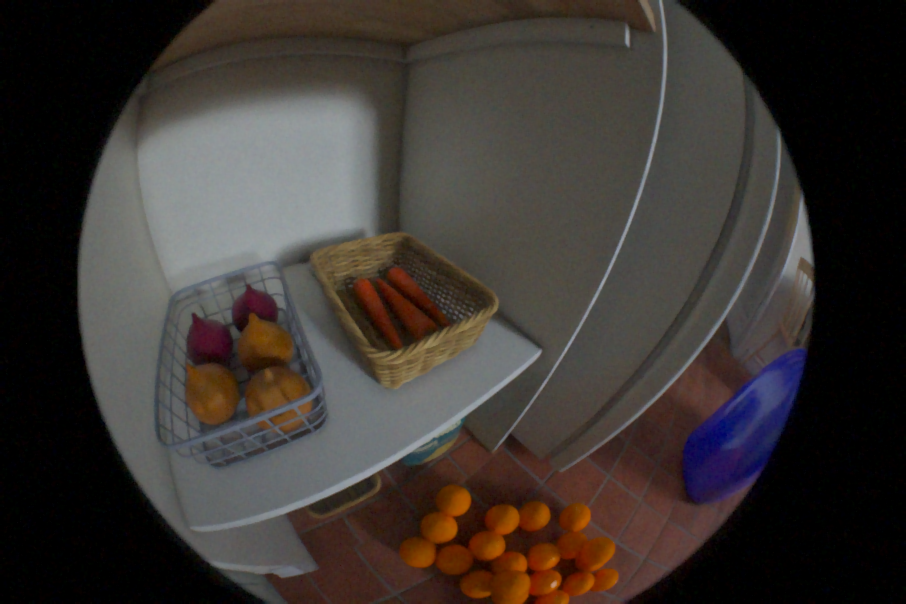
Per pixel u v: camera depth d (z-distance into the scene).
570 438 0.458
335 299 0.280
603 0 0.093
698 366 0.866
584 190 0.253
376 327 0.357
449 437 0.484
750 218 0.136
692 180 0.189
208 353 0.215
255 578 0.114
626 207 0.221
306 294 0.406
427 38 0.307
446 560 0.300
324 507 0.399
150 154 0.176
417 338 0.324
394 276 0.424
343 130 0.408
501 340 0.373
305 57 0.279
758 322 0.724
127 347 0.126
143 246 0.210
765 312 0.677
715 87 0.105
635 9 0.081
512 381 0.444
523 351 0.358
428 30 0.271
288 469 0.179
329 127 0.388
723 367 0.844
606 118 0.201
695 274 0.217
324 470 0.189
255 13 0.112
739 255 0.161
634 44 0.131
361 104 0.398
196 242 0.318
